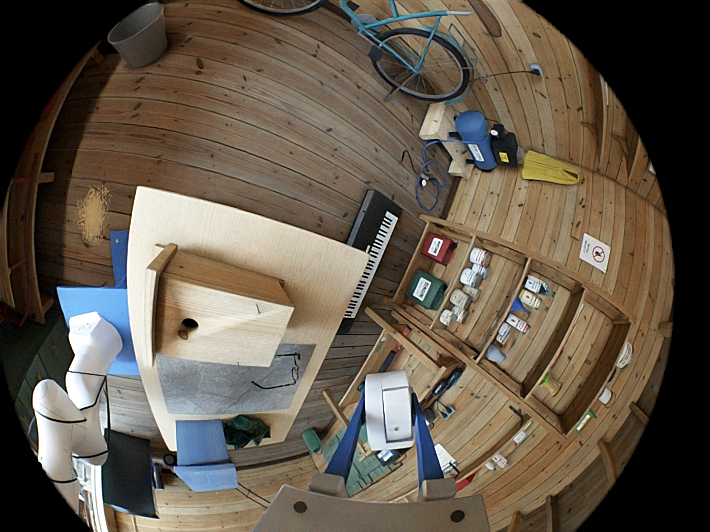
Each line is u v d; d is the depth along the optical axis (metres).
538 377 0.682
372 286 1.616
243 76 0.543
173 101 0.446
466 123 0.854
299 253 0.456
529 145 0.834
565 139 0.467
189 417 0.488
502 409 0.970
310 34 0.505
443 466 1.162
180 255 0.295
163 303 0.225
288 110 0.748
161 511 0.731
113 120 0.296
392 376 0.166
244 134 0.718
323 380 1.888
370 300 1.682
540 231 0.928
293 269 0.466
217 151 0.697
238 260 0.390
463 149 1.188
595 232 0.518
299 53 0.571
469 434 1.108
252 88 0.603
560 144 0.547
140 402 0.940
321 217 1.133
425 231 1.477
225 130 0.664
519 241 1.078
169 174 0.625
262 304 0.313
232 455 1.823
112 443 0.688
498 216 1.224
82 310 0.263
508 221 1.153
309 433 2.231
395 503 0.051
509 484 0.631
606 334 0.414
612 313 0.383
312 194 1.040
